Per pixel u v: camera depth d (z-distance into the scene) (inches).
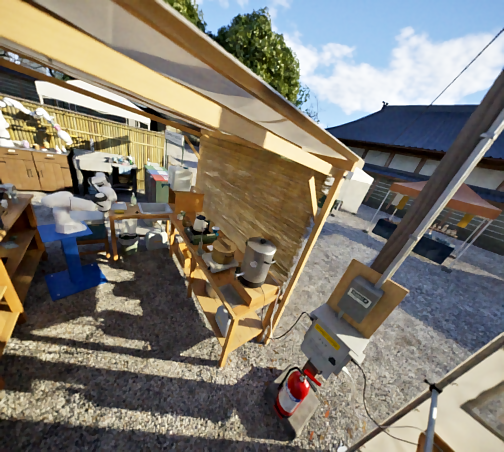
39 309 64.58
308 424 54.58
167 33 14.03
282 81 603.93
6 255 61.15
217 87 22.83
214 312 70.93
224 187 88.12
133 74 15.42
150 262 99.93
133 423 46.43
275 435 50.55
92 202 64.92
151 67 22.26
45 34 12.06
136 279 87.78
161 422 47.40
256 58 540.08
